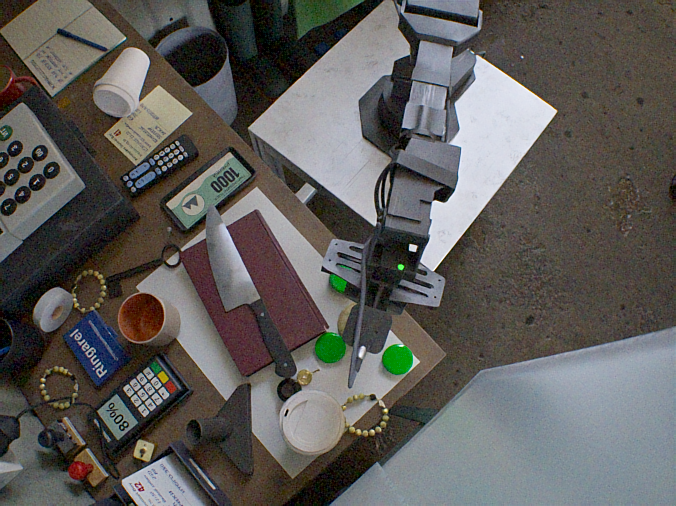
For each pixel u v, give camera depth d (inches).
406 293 23.15
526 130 39.66
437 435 25.17
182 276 32.89
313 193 61.04
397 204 19.53
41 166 29.45
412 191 19.71
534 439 57.33
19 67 38.20
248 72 68.98
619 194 66.15
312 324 30.71
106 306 32.41
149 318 32.09
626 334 60.65
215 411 30.51
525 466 24.62
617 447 56.68
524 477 24.46
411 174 19.90
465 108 40.24
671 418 57.45
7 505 21.29
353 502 24.29
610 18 75.25
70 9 39.40
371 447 57.43
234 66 72.32
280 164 46.37
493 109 40.22
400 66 33.41
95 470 28.71
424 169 19.71
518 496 24.19
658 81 71.71
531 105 40.34
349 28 74.12
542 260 63.56
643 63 72.71
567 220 65.09
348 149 39.23
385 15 43.05
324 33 73.86
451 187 19.78
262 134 39.68
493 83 40.95
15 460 21.68
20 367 30.01
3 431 20.15
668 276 62.73
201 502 27.64
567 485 55.64
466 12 22.48
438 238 37.11
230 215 34.05
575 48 73.24
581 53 72.99
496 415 58.23
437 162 20.10
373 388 30.78
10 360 28.24
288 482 29.29
